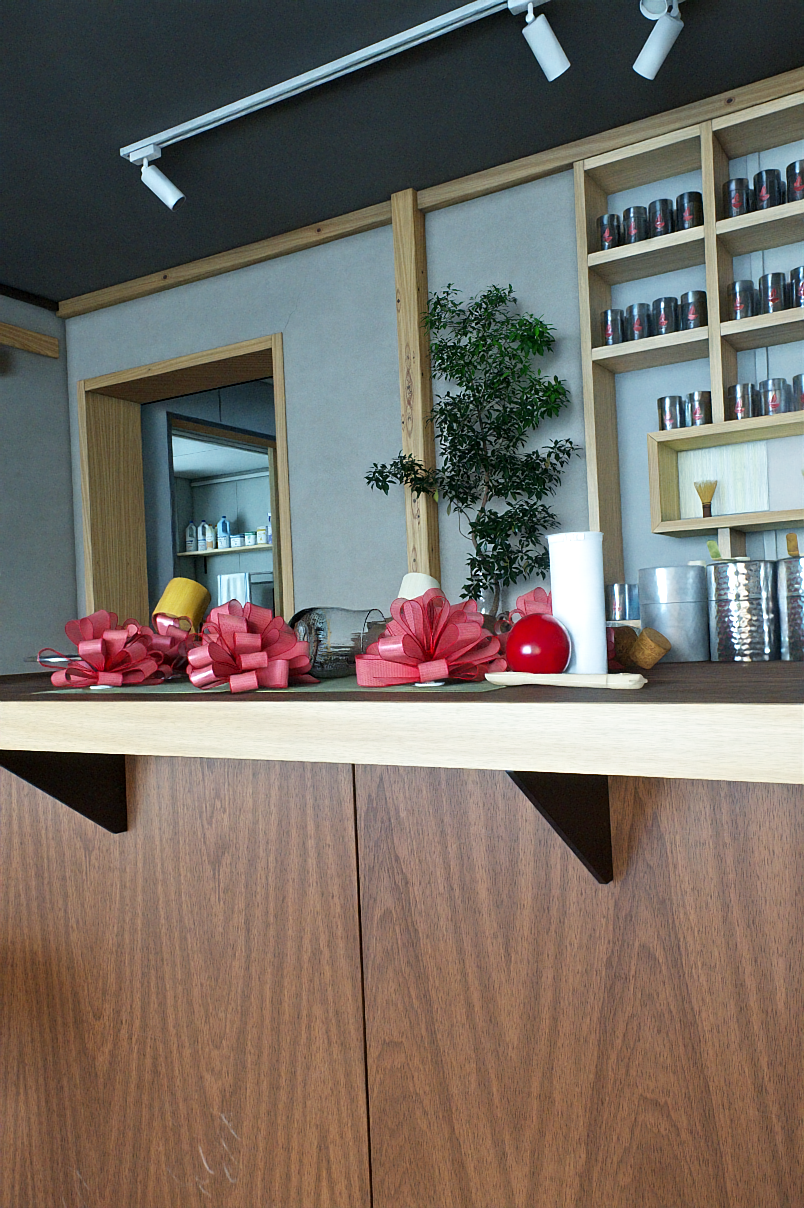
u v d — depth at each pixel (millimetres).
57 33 2190
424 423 3006
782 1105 819
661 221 2658
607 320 2739
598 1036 901
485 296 2799
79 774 1157
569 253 2826
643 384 2882
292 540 3354
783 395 2510
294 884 1082
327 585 3278
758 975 828
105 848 1237
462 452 2724
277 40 2242
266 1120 1104
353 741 744
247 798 1117
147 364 3706
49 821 1292
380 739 732
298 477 3339
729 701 621
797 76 2468
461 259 3008
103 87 2403
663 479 2639
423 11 2161
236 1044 1126
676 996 863
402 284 3028
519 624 861
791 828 813
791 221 2520
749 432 2533
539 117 2630
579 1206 912
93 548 3874
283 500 3366
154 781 1193
